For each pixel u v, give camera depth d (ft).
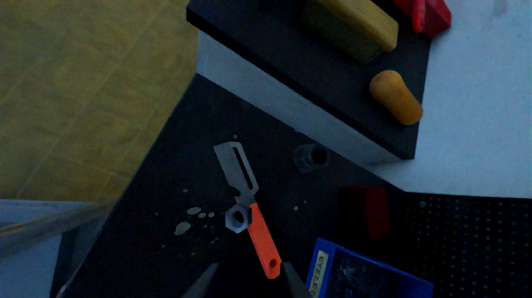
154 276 0.704
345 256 0.941
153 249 0.715
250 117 0.950
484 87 1.287
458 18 1.704
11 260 1.829
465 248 0.955
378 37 1.137
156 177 0.753
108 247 0.666
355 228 1.013
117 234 0.681
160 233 0.731
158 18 3.532
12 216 2.104
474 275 0.887
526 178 0.943
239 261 0.828
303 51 1.153
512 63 1.203
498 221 0.899
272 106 1.456
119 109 3.079
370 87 1.263
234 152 0.868
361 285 0.948
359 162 1.837
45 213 2.222
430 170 1.349
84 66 2.984
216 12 0.963
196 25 0.988
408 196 1.300
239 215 0.857
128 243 0.689
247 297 0.819
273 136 0.985
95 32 3.109
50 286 1.918
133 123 3.125
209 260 0.783
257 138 0.948
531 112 1.029
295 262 0.929
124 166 2.992
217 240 0.806
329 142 1.672
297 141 1.039
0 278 1.764
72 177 2.734
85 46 3.027
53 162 2.678
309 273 0.936
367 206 0.944
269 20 1.087
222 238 0.815
